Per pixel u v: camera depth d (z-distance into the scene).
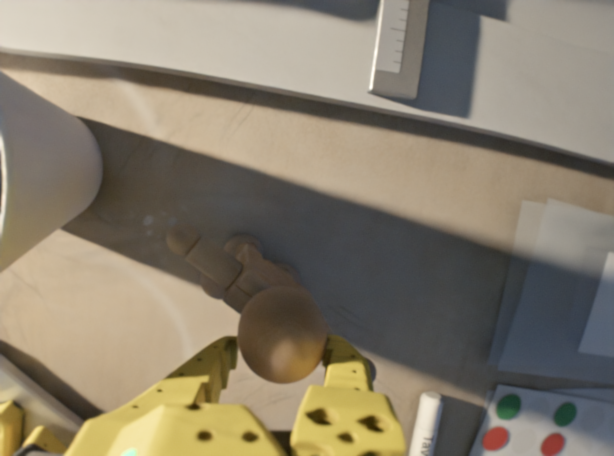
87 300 0.234
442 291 0.256
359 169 0.238
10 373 0.223
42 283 0.229
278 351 0.126
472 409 0.274
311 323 0.131
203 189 0.230
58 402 0.236
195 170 0.228
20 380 0.225
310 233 0.241
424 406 0.257
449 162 0.243
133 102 0.219
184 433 0.076
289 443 0.084
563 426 0.282
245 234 0.233
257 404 0.256
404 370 0.263
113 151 0.222
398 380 0.263
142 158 0.224
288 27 0.203
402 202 0.244
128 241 0.231
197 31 0.199
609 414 0.286
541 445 0.284
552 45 0.218
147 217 0.229
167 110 0.221
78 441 0.083
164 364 0.245
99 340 0.238
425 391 0.267
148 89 0.218
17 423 0.218
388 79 0.205
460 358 0.266
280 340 0.126
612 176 0.257
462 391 0.270
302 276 0.245
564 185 0.254
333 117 0.231
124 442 0.081
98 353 0.239
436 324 0.260
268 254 0.240
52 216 0.149
